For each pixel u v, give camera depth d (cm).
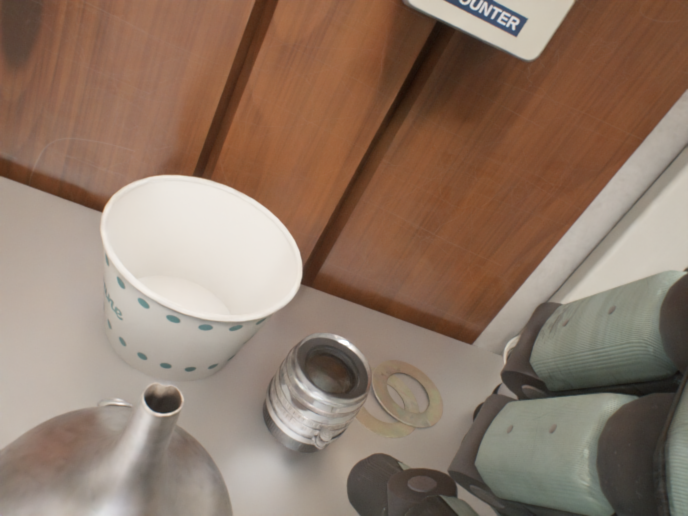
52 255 37.5
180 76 36.6
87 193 41.8
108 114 38.3
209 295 39.8
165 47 35.6
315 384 32.5
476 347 47.6
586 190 40.1
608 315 14.6
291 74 36.4
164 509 24.6
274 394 33.8
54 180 41.3
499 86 36.2
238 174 40.6
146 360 33.3
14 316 33.6
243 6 34.1
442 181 40.1
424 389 42.2
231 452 33.2
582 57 34.9
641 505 10.8
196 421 33.6
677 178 40.0
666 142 40.3
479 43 34.7
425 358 44.4
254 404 35.9
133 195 34.4
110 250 30.1
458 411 42.1
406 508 22.1
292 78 36.5
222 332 31.3
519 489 14.4
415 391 41.7
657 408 11.2
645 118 37.0
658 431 10.8
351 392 33.1
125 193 33.6
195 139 39.1
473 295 45.8
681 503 9.8
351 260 44.3
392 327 45.3
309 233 43.2
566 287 46.7
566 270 46.9
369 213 41.9
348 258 44.2
